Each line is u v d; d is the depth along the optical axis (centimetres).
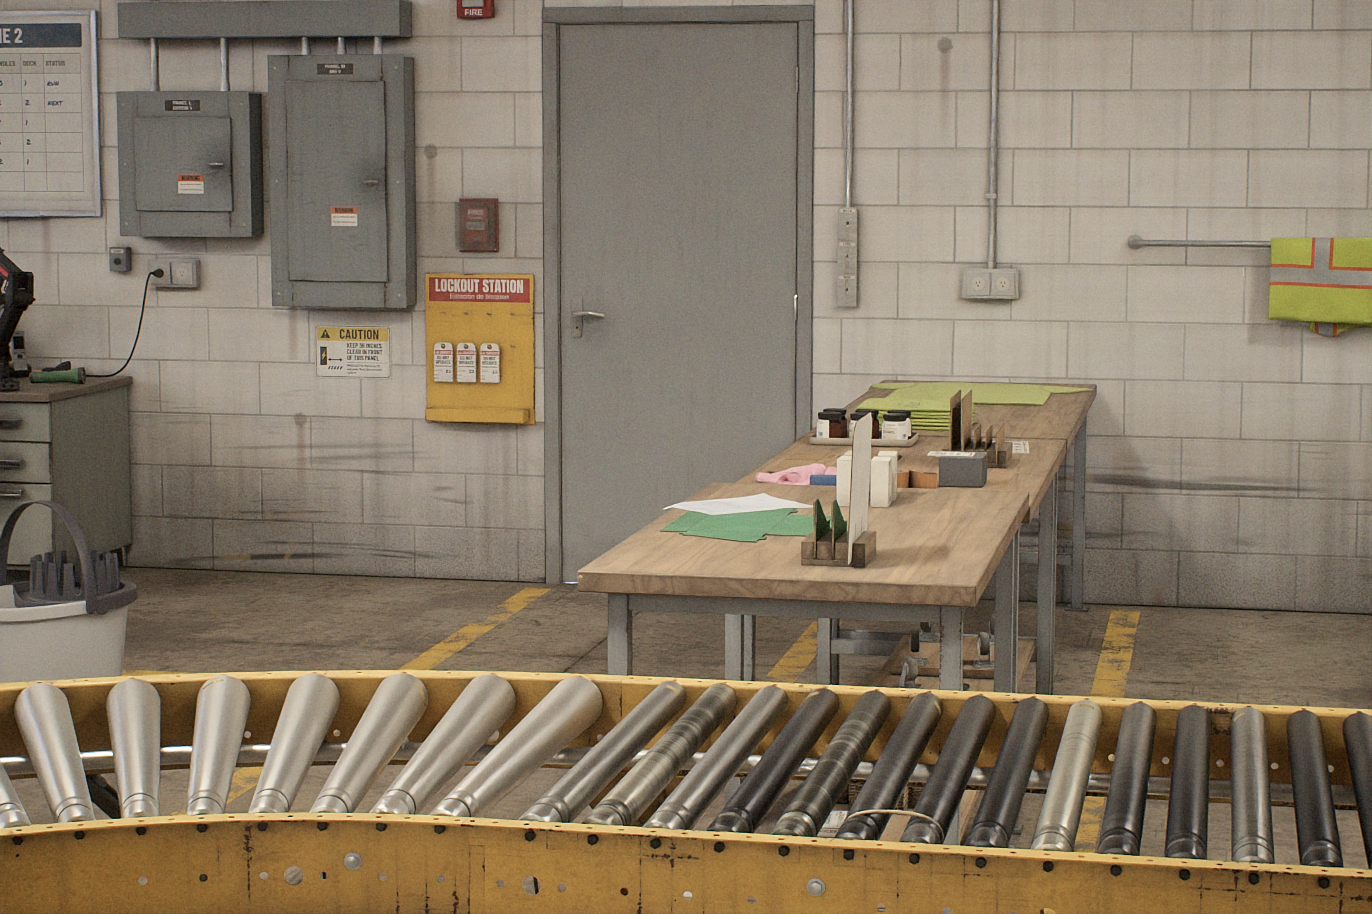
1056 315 908.6
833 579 477.8
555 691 371.8
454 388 957.0
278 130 944.4
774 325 930.6
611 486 950.5
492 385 953.8
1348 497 895.2
